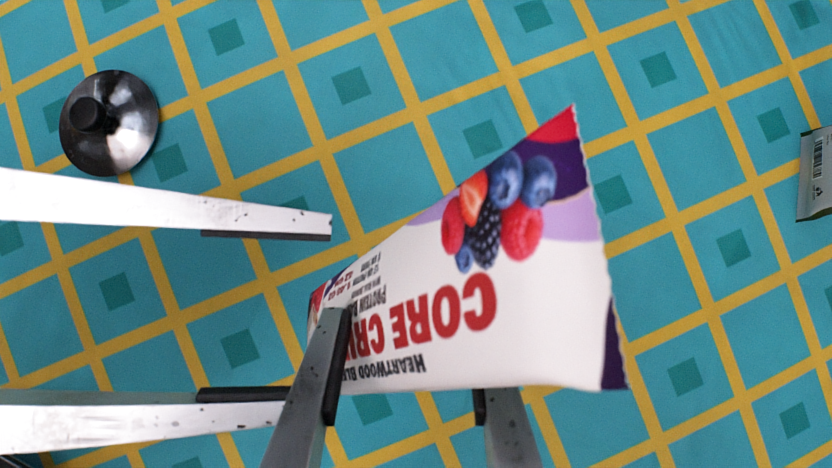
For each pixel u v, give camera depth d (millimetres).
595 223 66
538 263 70
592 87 355
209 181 350
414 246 101
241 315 346
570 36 357
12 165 349
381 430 343
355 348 125
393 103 353
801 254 351
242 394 112
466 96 354
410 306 98
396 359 104
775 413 345
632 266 349
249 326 345
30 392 104
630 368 346
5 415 94
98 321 345
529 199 74
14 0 356
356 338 125
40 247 347
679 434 344
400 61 355
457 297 84
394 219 350
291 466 83
